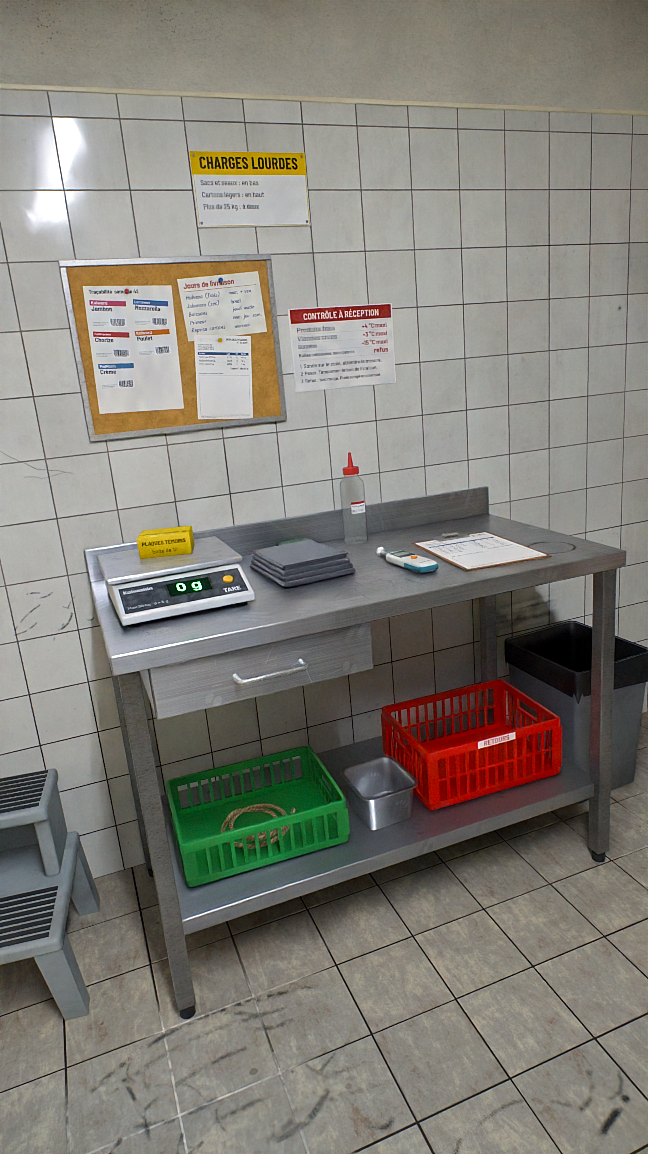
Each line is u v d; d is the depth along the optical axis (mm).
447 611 2309
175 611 1483
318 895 1936
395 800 1792
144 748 1410
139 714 1391
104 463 1830
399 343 2042
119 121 1669
